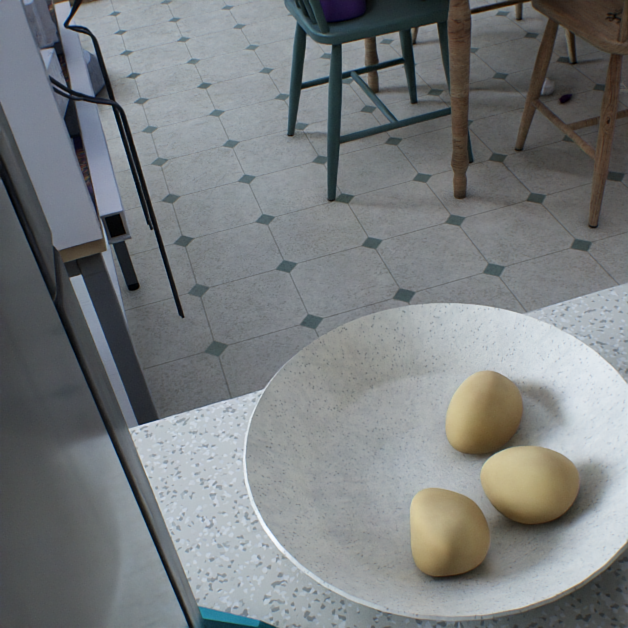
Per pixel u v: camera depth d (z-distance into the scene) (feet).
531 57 9.273
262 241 7.275
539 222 6.983
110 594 0.484
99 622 0.432
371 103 8.931
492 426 1.410
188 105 9.441
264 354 6.190
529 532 1.311
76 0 4.546
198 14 11.504
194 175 8.263
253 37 10.665
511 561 1.266
